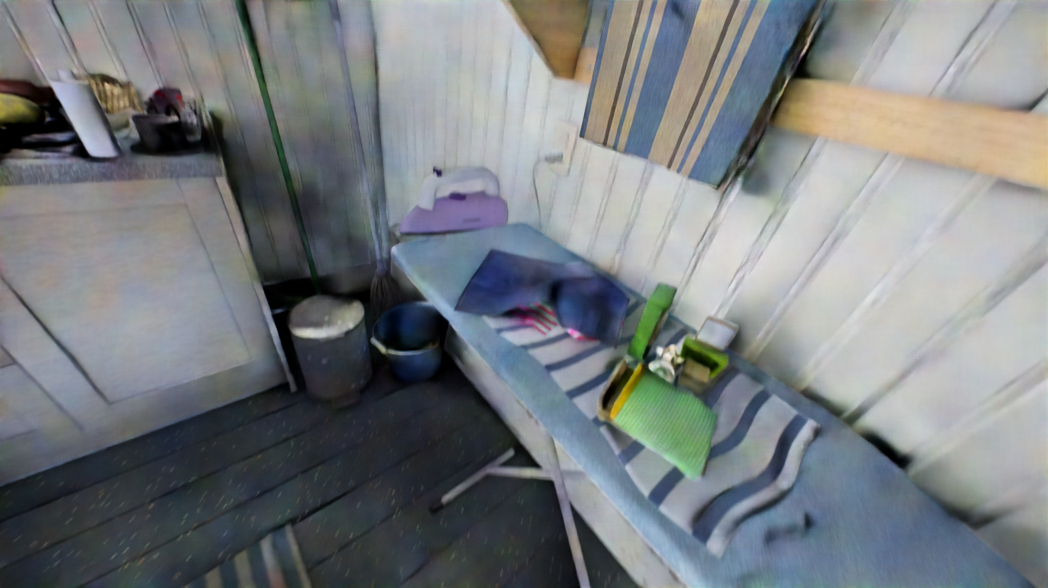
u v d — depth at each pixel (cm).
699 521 34.9
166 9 104.1
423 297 175.7
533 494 119.2
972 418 43.9
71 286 81.9
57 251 77.6
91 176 72.2
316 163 150.5
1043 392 39.2
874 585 32.8
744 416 47.7
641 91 53.5
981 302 40.8
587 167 78.1
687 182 62.4
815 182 49.1
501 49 88.2
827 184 48.2
